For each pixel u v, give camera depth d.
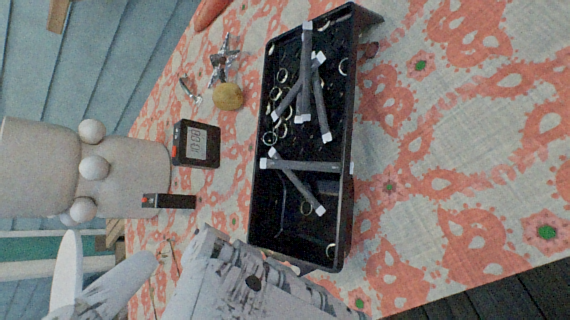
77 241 1.390
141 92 1.485
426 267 0.274
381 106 0.330
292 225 0.400
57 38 1.148
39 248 2.888
